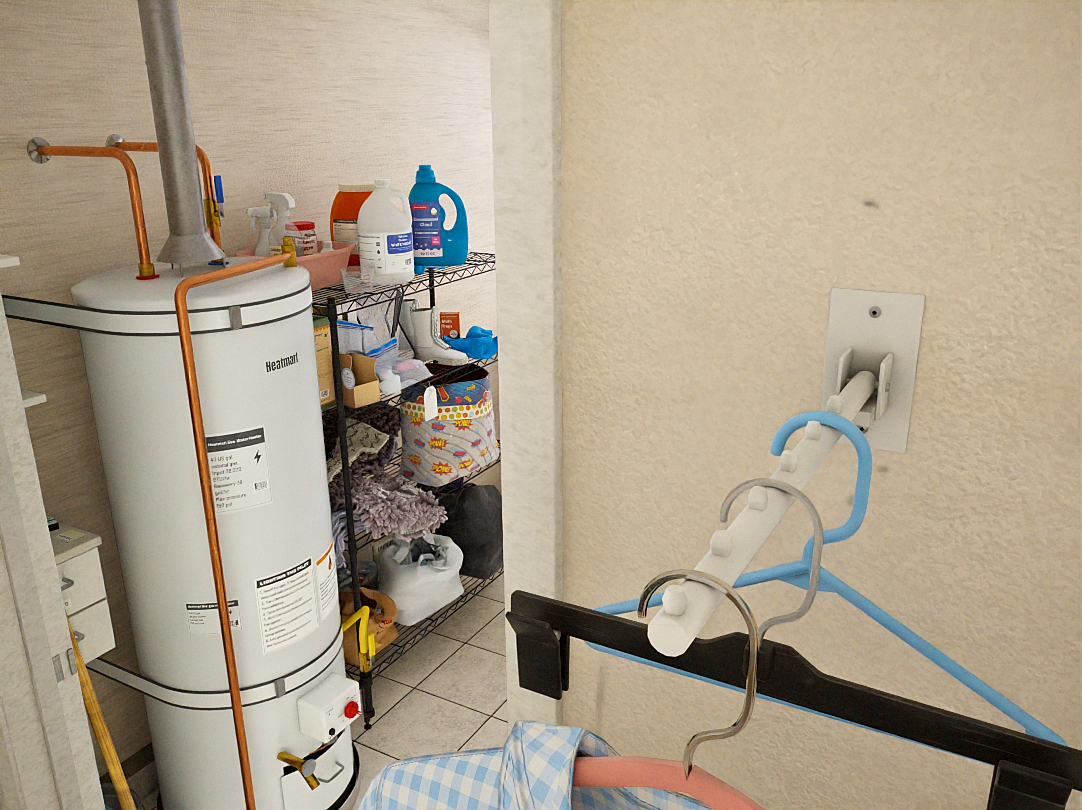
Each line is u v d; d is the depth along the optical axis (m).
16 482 1.399
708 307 0.665
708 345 0.673
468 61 3.452
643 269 0.682
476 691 2.986
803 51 0.584
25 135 2.044
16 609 1.426
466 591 3.601
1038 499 0.590
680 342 0.683
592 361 0.726
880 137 0.575
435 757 0.453
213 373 1.916
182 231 2.014
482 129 3.599
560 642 0.522
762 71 0.599
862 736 0.701
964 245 0.569
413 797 0.451
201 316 1.871
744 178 0.625
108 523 2.380
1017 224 0.551
